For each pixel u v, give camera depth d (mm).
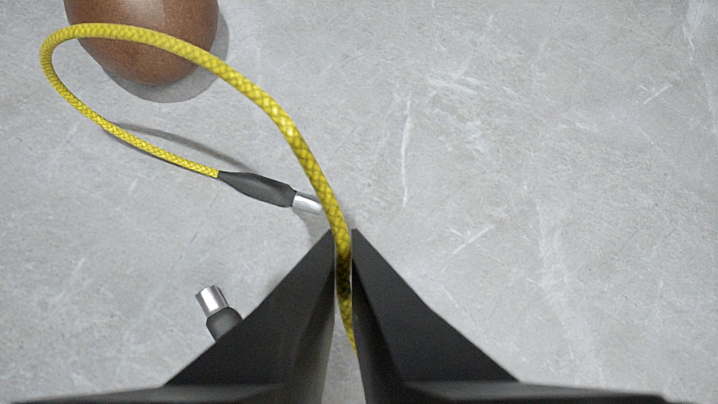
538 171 259
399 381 74
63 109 227
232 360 76
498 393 56
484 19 283
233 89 244
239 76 114
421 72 265
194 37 204
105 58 201
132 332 204
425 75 265
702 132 286
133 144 213
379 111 254
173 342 205
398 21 273
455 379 73
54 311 201
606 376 231
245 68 249
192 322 209
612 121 277
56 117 225
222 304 204
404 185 244
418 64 267
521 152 261
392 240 234
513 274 239
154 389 64
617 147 272
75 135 224
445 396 53
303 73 253
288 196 223
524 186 255
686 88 294
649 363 237
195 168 222
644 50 297
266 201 225
